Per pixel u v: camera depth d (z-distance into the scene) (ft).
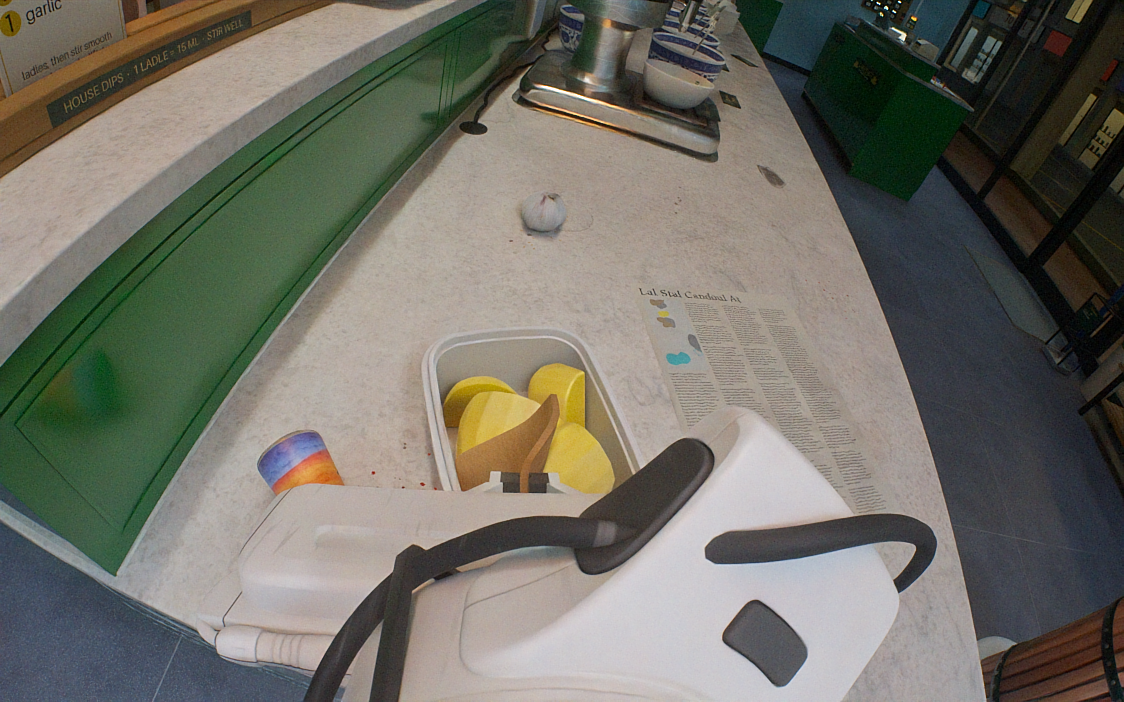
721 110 3.521
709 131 2.722
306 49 1.128
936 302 8.342
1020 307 9.593
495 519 0.602
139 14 2.589
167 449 0.954
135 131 0.754
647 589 0.259
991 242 11.913
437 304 1.560
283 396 1.220
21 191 0.588
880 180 11.360
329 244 1.518
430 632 0.289
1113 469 6.645
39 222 0.560
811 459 1.505
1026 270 10.980
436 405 1.060
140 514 0.886
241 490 1.035
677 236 2.150
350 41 1.213
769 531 0.267
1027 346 8.456
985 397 6.813
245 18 1.082
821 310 2.070
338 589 0.442
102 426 0.738
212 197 0.910
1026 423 6.699
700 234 2.211
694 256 2.080
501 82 2.842
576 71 2.760
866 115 10.917
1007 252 11.721
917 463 1.614
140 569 0.850
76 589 2.619
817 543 0.262
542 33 3.744
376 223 1.747
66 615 2.483
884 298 7.826
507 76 2.918
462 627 0.276
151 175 0.684
